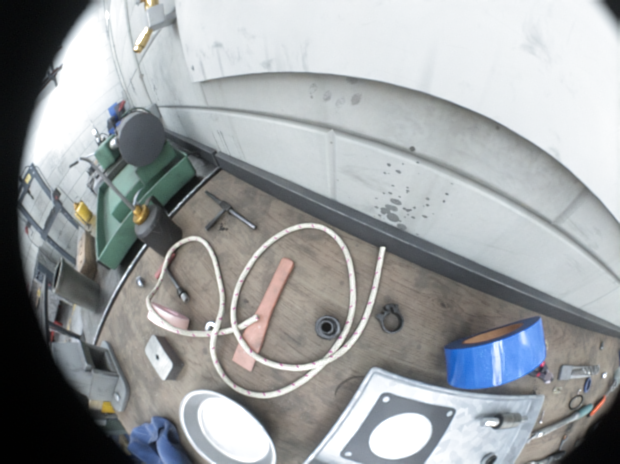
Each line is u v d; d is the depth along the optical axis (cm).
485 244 20.2
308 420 13.3
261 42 12.5
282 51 12.8
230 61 15.5
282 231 30.4
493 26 5.1
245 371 16.8
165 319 14.3
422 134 15.4
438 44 7.9
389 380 17.3
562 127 6.2
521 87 6.7
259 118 24.2
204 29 12.1
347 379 17.6
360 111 16.8
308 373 17.5
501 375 8.5
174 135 48.1
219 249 28.2
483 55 6.9
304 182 30.5
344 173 24.4
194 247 27.9
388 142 18.1
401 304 24.3
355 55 11.0
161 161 30.0
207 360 16.4
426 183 19.1
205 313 21.0
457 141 14.0
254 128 26.3
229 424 9.9
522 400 9.9
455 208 19.2
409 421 12.9
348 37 10.1
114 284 18.1
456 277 25.1
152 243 21.5
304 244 30.0
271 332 21.0
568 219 10.6
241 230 31.0
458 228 21.0
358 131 18.7
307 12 9.1
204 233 29.9
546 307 17.7
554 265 14.7
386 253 29.4
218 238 29.6
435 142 15.3
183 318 17.3
